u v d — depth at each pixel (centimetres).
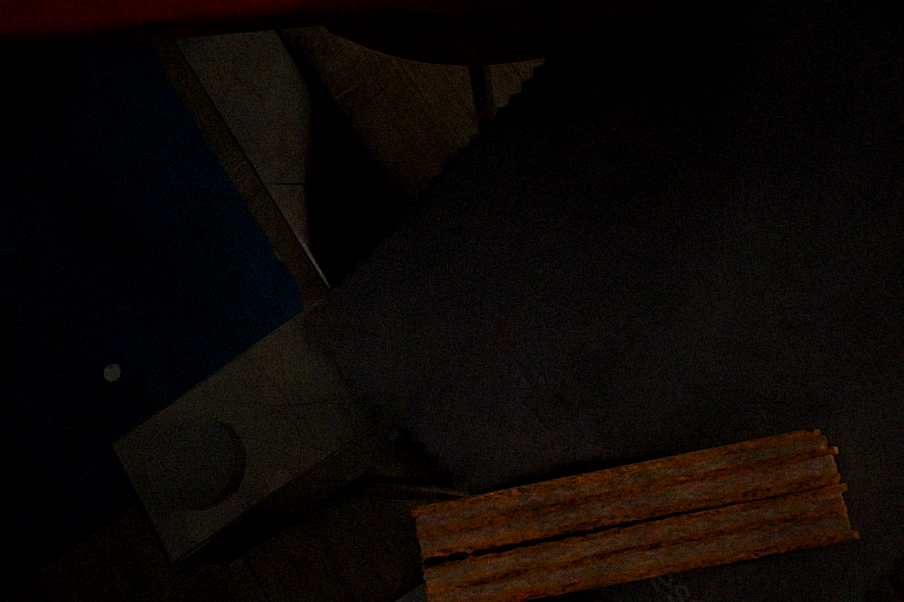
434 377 29.0
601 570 24.6
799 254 27.9
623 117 29.6
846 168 28.2
